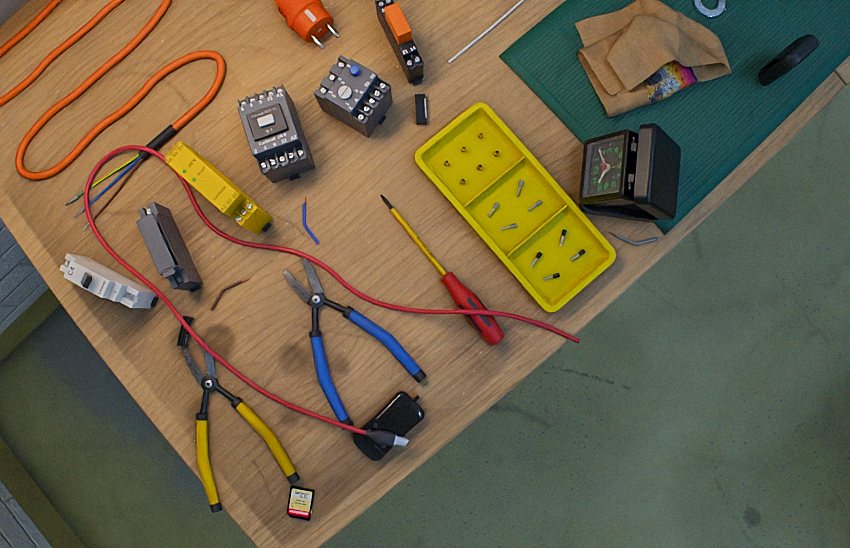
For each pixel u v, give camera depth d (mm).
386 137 649
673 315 1540
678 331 1537
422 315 639
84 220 643
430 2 657
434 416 634
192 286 631
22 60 653
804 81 652
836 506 1514
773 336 1537
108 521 1508
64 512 1508
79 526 1506
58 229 643
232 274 641
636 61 620
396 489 1515
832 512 1513
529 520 1512
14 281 1280
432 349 637
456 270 642
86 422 1521
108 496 1511
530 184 644
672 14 631
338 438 632
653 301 1541
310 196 645
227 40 654
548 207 642
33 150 647
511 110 651
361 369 636
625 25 652
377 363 637
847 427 1525
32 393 1524
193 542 1506
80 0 657
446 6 657
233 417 633
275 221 644
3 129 649
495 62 653
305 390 635
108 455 1517
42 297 1440
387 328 638
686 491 1516
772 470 1519
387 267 642
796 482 1517
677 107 650
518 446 1522
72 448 1517
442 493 1515
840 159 1563
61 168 640
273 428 633
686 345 1536
